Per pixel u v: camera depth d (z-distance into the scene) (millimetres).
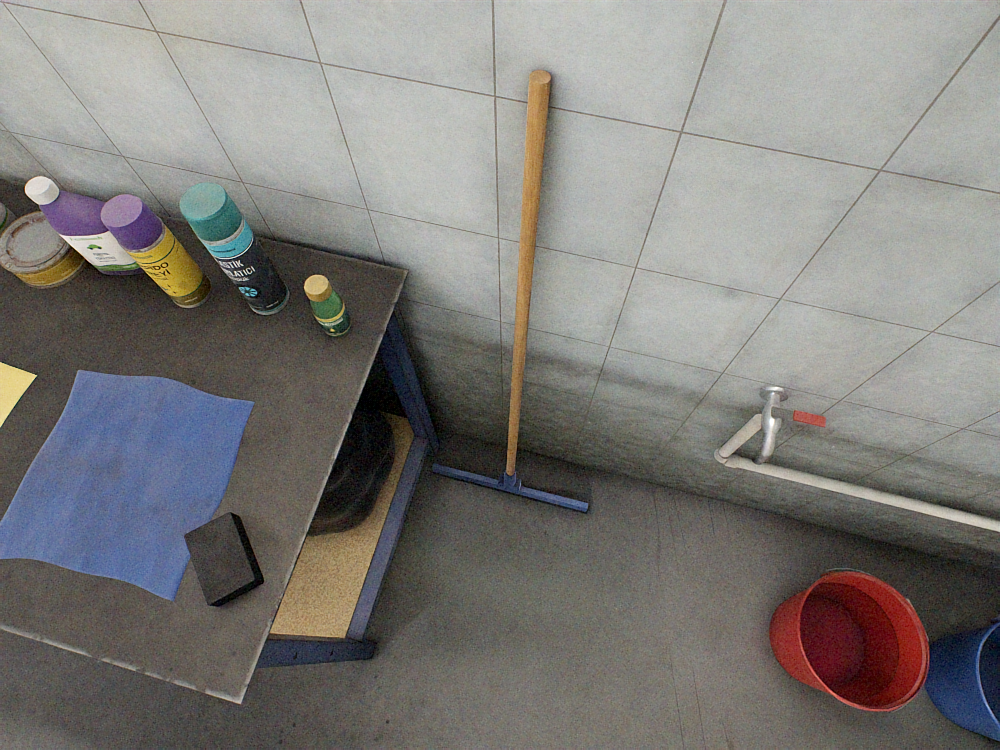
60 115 903
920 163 602
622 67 593
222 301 991
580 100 640
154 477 875
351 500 1388
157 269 888
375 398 1722
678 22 539
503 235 884
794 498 1563
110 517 853
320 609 1461
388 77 679
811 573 1660
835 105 570
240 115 799
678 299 914
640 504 1737
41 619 801
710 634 1601
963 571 1661
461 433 1808
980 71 510
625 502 1739
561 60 603
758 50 543
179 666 778
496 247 916
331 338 963
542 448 1735
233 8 649
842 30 509
